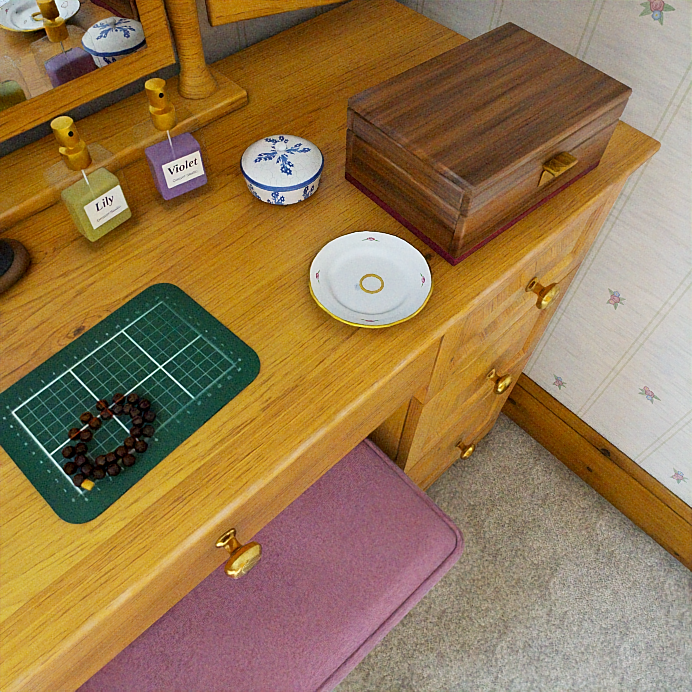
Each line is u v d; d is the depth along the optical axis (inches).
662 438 37.98
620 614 41.00
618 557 43.25
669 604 41.41
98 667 17.27
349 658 23.82
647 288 32.04
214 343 17.90
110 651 17.11
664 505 41.04
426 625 40.43
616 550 43.54
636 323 34.07
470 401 34.14
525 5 27.64
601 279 34.16
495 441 48.35
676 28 23.28
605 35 25.64
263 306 18.84
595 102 19.61
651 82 25.35
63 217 20.88
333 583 25.39
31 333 18.06
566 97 19.72
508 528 44.34
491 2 28.90
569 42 27.11
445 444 37.58
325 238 20.56
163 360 17.52
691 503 39.45
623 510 44.80
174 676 22.61
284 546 26.15
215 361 17.55
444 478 46.48
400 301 18.78
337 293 18.92
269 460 15.93
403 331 18.42
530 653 39.53
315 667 23.45
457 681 38.51
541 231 21.02
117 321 18.28
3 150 23.25
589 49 26.59
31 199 20.43
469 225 18.48
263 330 18.32
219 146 23.24
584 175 22.81
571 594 41.73
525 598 41.54
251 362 17.56
